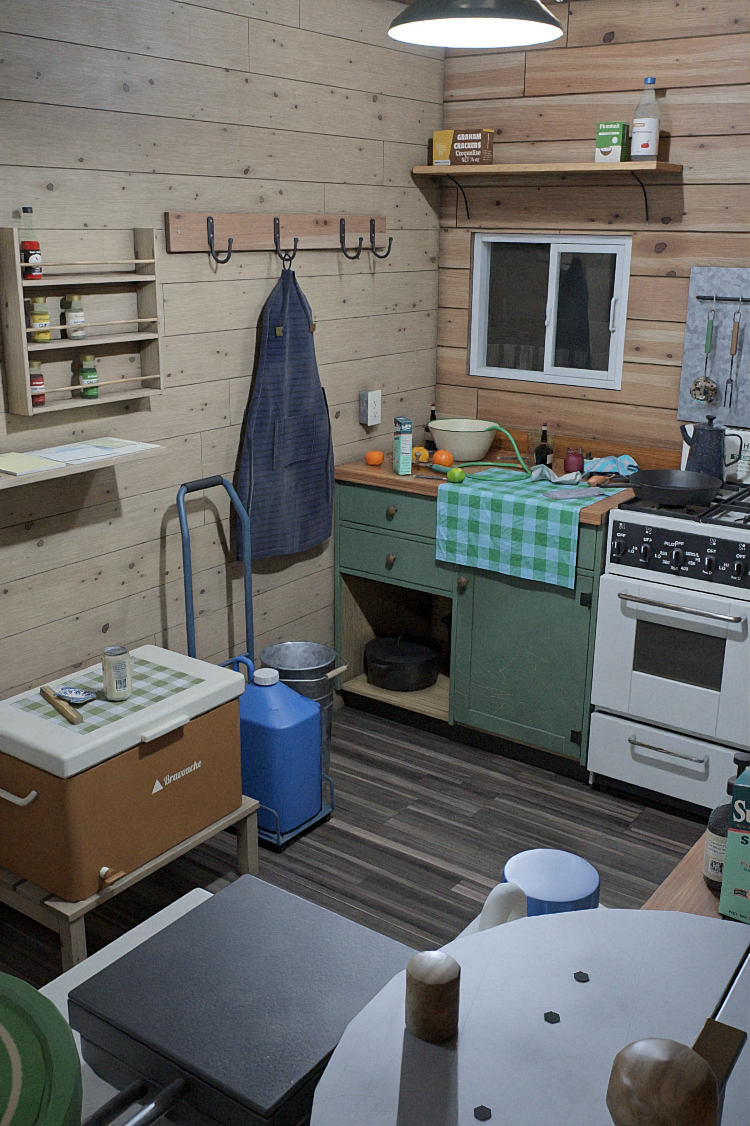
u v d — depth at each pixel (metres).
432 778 3.509
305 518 3.551
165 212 2.894
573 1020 0.369
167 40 2.802
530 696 3.464
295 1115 0.463
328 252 3.471
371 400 3.725
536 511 3.254
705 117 3.330
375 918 2.801
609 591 3.183
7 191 2.512
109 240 2.771
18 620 2.759
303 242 3.336
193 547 3.222
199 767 2.720
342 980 0.523
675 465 3.625
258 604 3.512
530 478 3.554
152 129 2.816
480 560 3.413
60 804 2.403
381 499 3.613
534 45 3.586
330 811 3.238
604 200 3.573
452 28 2.001
